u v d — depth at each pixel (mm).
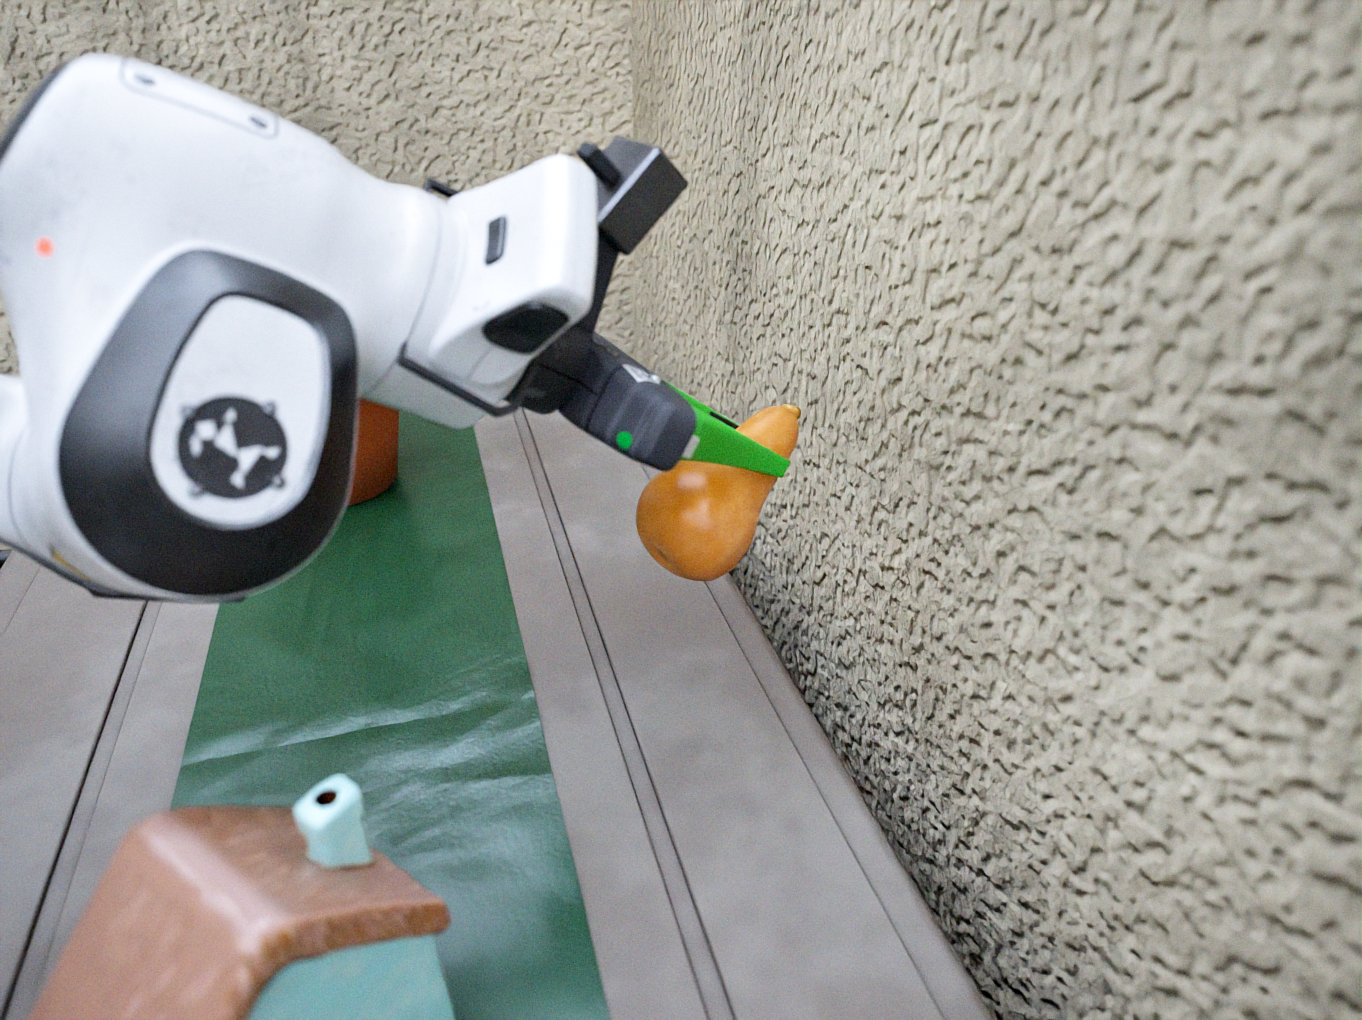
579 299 309
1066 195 358
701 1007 372
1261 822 307
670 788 474
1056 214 365
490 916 406
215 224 275
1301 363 270
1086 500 372
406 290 317
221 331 262
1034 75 365
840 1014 370
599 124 988
